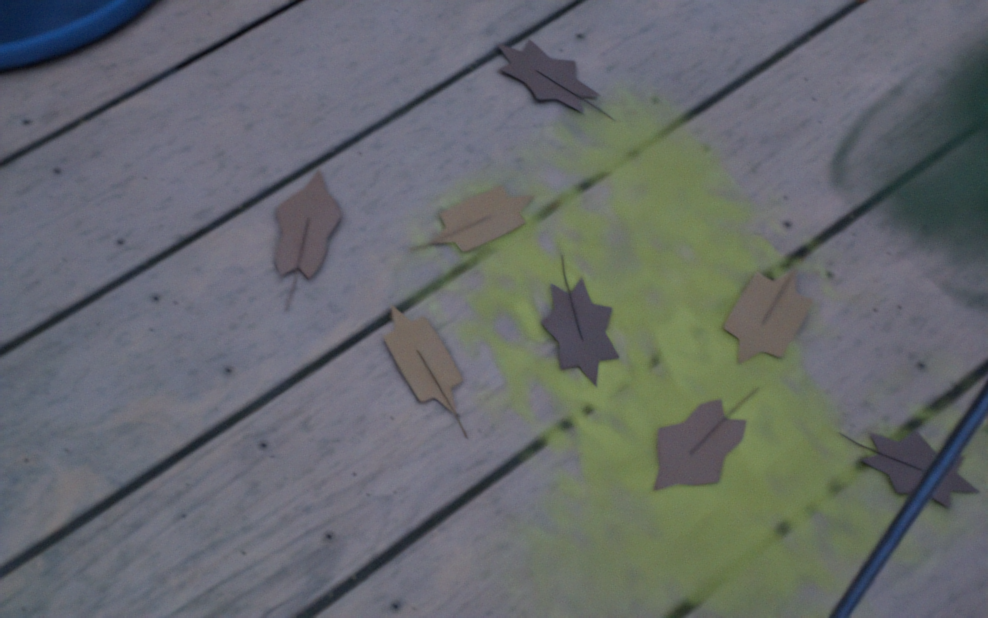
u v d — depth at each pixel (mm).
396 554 776
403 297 861
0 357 842
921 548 774
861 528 779
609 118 932
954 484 791
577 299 856
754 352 835
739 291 859
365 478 798
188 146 923
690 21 975
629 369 834
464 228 885
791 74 949
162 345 845
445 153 918
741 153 915
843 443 806
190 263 875
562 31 972
